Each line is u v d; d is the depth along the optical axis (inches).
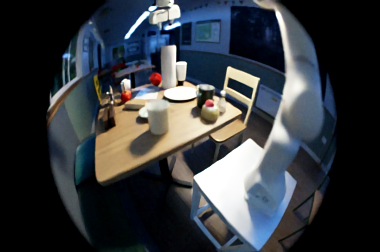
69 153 17.78
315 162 41.67
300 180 36.13
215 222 30.18
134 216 22.75
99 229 10.39
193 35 108.86
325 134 31.93
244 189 14.62
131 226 14.40
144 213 30.91
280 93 63.02
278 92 64.19
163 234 26.15
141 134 16.07
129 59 282.77
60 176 8.65
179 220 30.68
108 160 11.84
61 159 11.77
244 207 12.49
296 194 31.01
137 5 58.58
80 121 37.79
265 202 11.64
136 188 37.90
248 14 51.28
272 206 10.71
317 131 3.88
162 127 15.47
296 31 3.14
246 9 49.17
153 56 187.14
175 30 136.36
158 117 14.41
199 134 16.64
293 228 17.95
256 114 85.30
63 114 17.20
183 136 16.16
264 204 11.83
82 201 13.19
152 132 16.08
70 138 20.85
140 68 63.85
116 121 18.42
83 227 7.74
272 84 66.22
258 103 78.51
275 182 10.53
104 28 79.92
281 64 53.09
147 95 26.86
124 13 65.92
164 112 14.53
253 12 46.57
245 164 18.23
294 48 4.48
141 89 30.57
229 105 24.23
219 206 12.99
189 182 40.68
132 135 15.80
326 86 22.17
